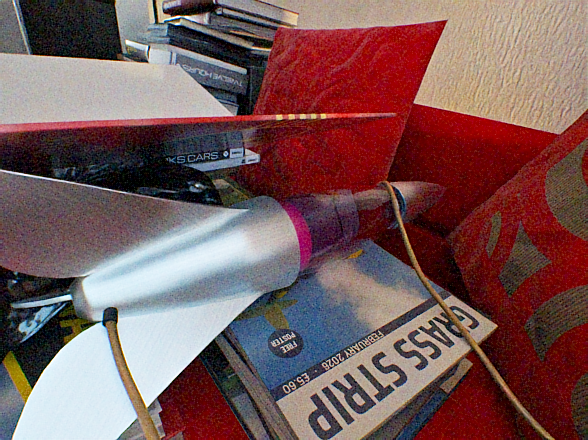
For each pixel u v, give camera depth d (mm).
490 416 306
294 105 595
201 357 338
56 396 173
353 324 272
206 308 236
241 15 794
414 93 491
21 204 158
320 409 204
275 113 637
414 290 318
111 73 431
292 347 246
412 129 542
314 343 251
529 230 317
